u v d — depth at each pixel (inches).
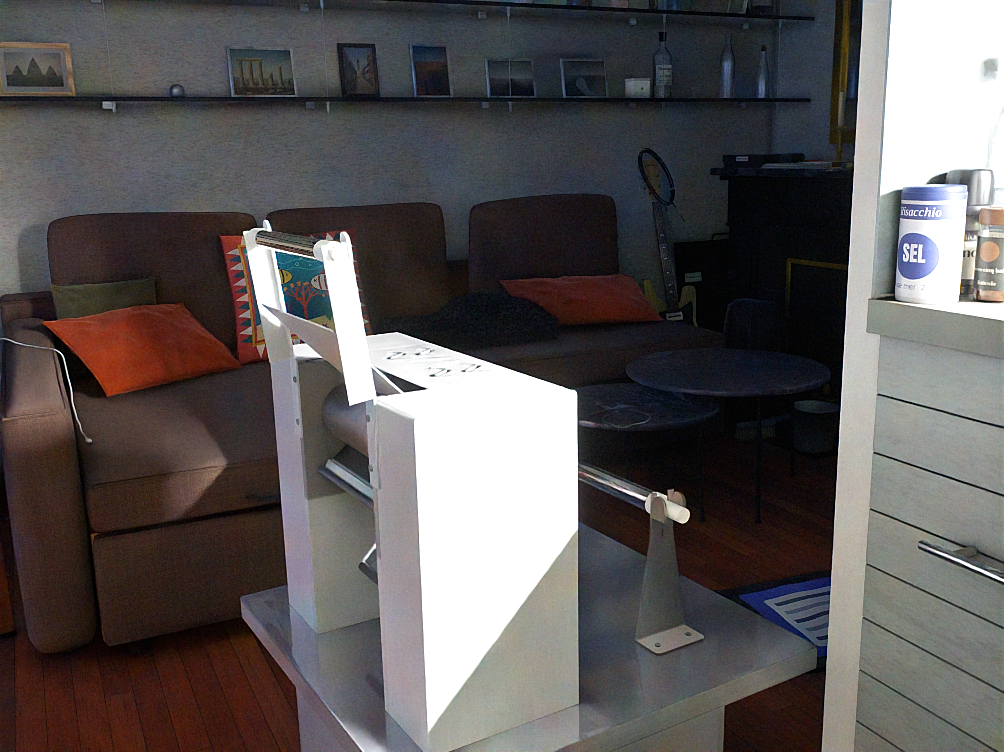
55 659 85.40
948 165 43.95
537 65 155.56
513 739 45.75
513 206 144.33
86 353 106.36
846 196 144.72
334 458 54.58
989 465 39.85
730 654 52.94
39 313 123.35
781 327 149.28
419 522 41.91
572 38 157.35
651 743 51.79
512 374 48.51
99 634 89.73
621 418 108.88
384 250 135.30
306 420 53.49
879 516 45.51
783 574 98.94
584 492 123.91
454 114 151.02
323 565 55.62
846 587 48.54
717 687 49.84
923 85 42.37
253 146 138.74
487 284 143.65
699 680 50.43
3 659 85.61
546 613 46.48
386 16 143.52
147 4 129.32
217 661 84.43
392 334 59.99
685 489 124.15
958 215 40.88
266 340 52.37
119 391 105.20
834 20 161.86
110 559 81.08
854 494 47.31
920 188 40.95
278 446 57.70
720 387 110.32
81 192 130.14
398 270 136.65
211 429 93.84
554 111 158.42
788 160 155.40
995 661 40.72
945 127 43.42
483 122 153.37
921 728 44.75
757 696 77.15
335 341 45.02
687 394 118.76
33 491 77.62
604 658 52.83
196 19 132.30
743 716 74.49
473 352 128.42
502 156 155.90
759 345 149.06
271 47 131.67
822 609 90.62
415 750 45.08
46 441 77.40
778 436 145.04
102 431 93.55
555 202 147.28
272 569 87.52
